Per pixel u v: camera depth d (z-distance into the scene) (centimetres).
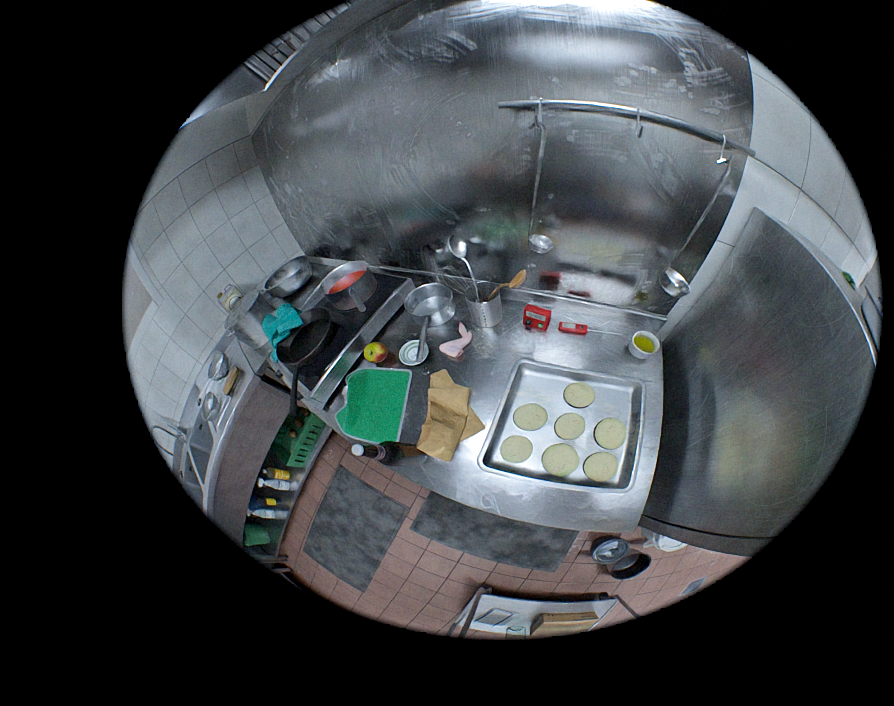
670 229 38.8
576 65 17.6
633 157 30.3
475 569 44.3
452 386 53.3
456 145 39.6
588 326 66.0
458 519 73.2
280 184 62.9
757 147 13.0
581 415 46.2
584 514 27.6
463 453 41.2
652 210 37.5
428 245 70.0
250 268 75.6
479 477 36.7
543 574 39.2
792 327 14.1
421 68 22.2
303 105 27.4
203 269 43.0
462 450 41.7
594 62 15.8
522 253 60.6
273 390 63.5
